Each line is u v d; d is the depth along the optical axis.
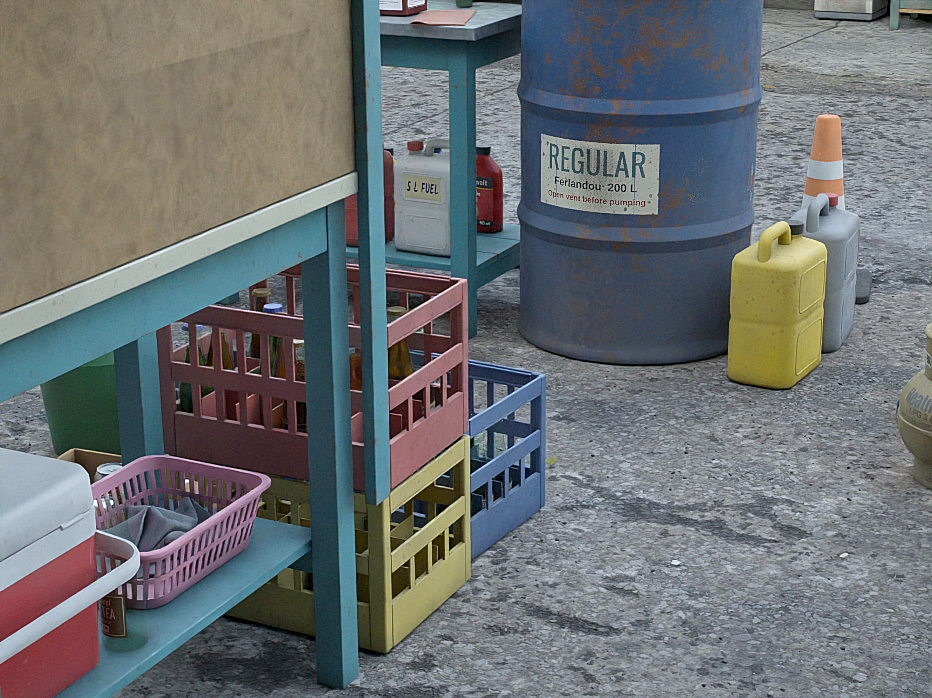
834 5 9.279
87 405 3.488
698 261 4.038
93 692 2.199
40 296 1.869
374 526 2.709
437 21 4.074
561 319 4.130
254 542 2.615
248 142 2.186
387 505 2.702
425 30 4.046
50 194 1.861
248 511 2.553
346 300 2.520
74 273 1.915
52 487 2.132
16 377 1.899
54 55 1.837
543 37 3.972
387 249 4.429
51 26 1.826
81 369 3.455
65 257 1.898
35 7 1.800
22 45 1.791
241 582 2.488
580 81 3.924
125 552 2.227
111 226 1.962
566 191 4.025
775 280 3.844
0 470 2.180
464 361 2.888
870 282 4.645
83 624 2.216
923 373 3.402
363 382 2.533
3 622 2.072
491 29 4.070
